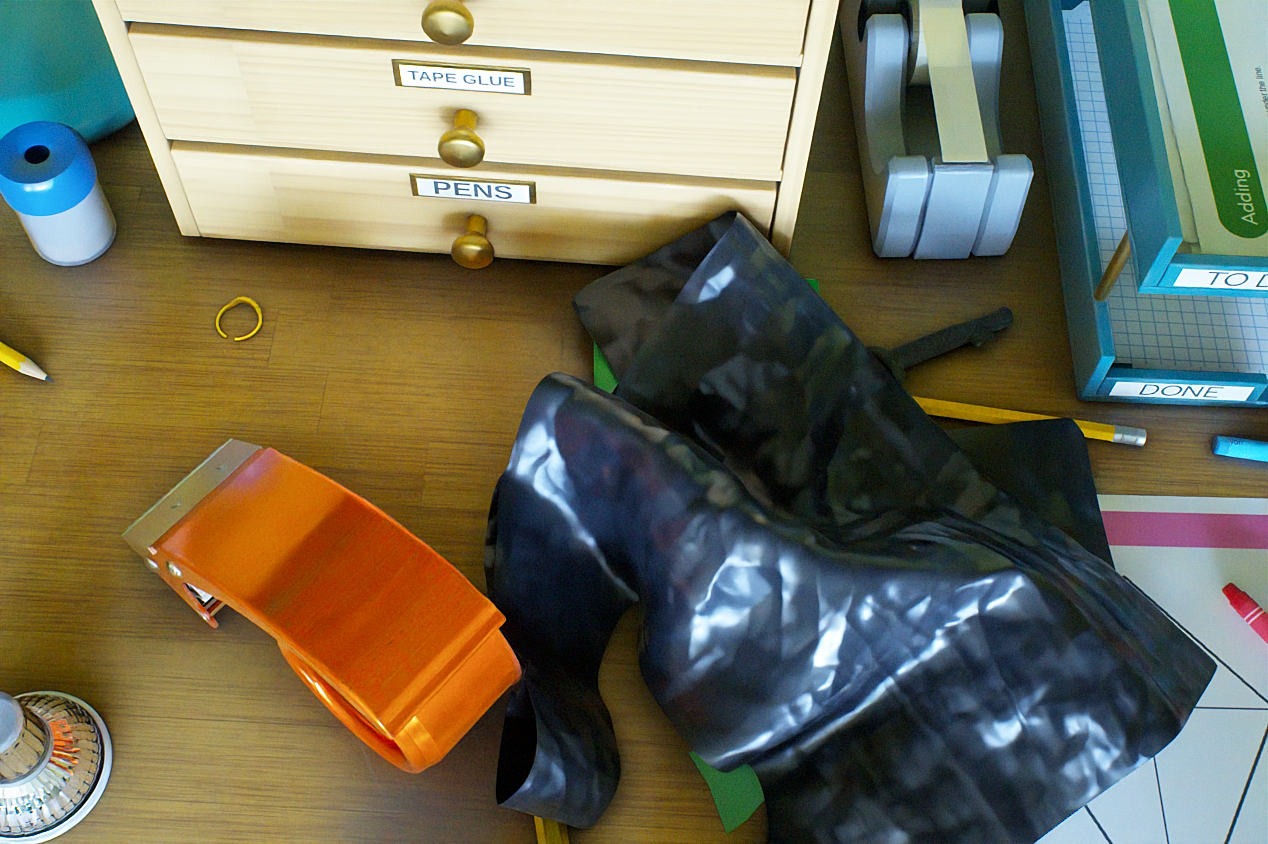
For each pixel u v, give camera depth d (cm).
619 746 57.0
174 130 61.0
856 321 67.1
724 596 54.8
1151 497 63.0
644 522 56.3
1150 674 54.0
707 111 57.9
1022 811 53.9
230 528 53.2
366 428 63.6
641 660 57.0
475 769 56.4
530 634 56.9
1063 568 56.7
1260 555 61.8
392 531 51.2
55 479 62.0
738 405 60.6
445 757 56.6
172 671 58.0
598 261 67.5
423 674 49.1
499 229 65.3
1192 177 60.0
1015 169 64.7
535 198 63.0
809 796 55.5
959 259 69.0
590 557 59.8
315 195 64.1
